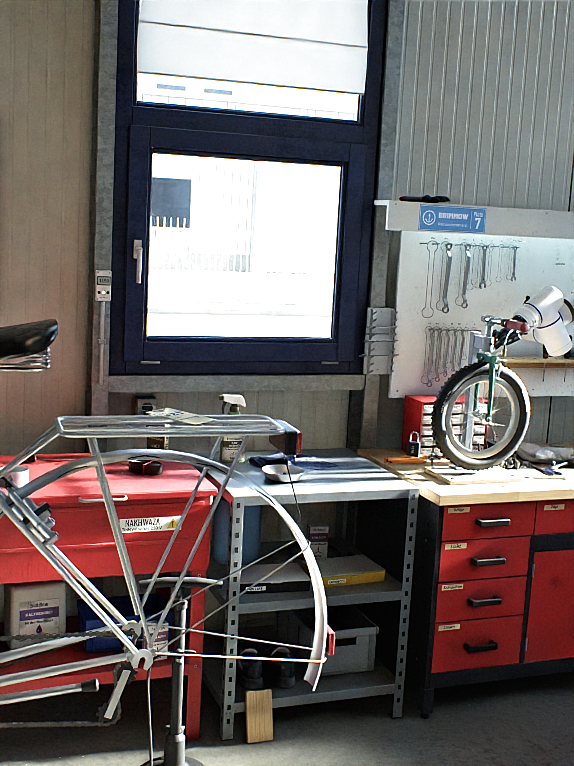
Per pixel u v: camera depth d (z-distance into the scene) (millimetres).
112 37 3627
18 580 3196
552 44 4385
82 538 3244
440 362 4260
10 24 3635
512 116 4375
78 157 3792
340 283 4103
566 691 4030
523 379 4412
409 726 3684
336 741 3550
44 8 3665
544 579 3820
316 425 4304
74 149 3782
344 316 4120
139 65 3679
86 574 3268
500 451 3835
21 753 3361
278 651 3795
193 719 3494
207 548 3395
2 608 3977
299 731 3605
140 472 3477
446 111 4267
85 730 3531
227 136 3835
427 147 4265
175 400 4076
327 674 3755
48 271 3824
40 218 3782
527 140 4419
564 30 4392
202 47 3744
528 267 4328
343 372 4179
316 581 2019
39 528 1773
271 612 4379
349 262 4089
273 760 3404
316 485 3570
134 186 3749
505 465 3991
